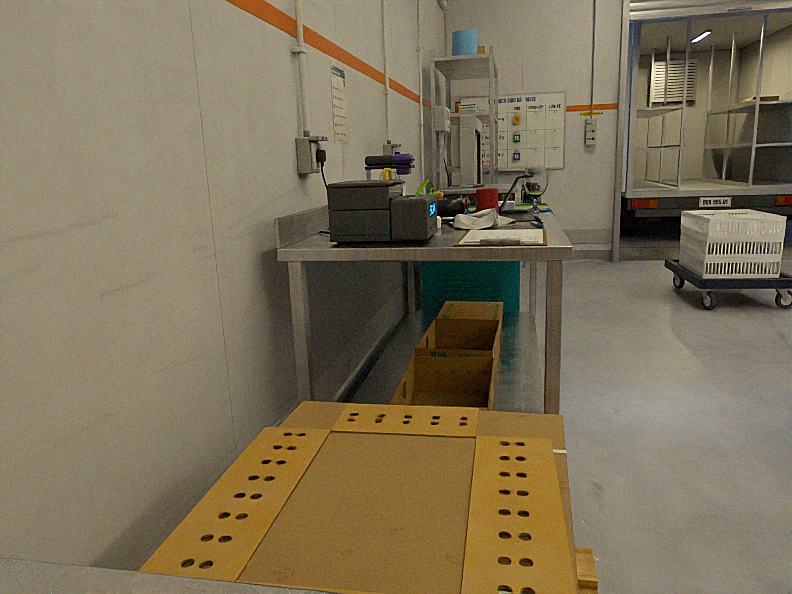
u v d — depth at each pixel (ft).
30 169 2.909
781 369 9.854
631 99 22.285
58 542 3.104
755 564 5.285
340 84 8.011
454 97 19.897
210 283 4.635
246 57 5.227
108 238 3.470
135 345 3.724
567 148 19.590
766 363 10.152
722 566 5.276
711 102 28.772
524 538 2.855
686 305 14.110
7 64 2.773
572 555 2.722
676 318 13.059
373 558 2.733
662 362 10.392
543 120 19.487
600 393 9.161
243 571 2.700
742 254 13.546
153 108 3.892
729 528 5.798
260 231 5.538
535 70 19.246
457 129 20.107
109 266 3.480
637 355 10.797
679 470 6.879
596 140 19.161
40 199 2.971
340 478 3.436
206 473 4.594
